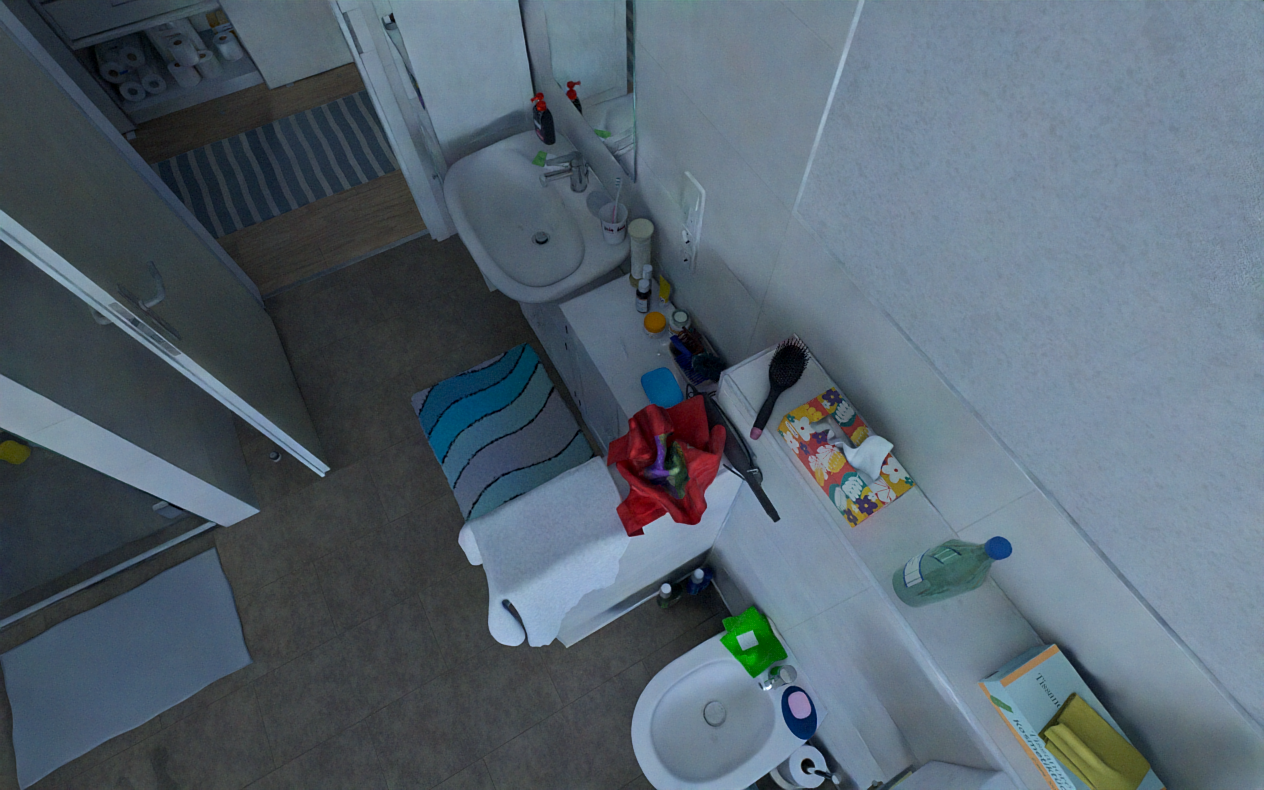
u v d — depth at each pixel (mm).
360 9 2022
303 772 2010
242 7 3093
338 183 3150
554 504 1255
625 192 1812
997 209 754
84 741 2042
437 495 2424
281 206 3082
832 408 1155
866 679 1324
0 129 1335
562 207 1992
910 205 875
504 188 2083
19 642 2187
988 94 698
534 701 2101
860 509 1069
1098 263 673
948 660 1025
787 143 1041
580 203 1927
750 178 1189
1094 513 831
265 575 2289
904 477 1095
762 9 948
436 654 2167
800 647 1659
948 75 731
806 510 1198
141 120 3350
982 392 914
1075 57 602
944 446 1033
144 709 2083
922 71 760
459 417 2556
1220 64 509
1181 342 634
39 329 1631
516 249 2004
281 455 2499
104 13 2932
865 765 1617
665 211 1617
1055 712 930
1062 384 784
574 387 2418
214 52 3494
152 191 2096
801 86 948
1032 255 740
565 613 1665
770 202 1165
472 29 1862
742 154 1176
